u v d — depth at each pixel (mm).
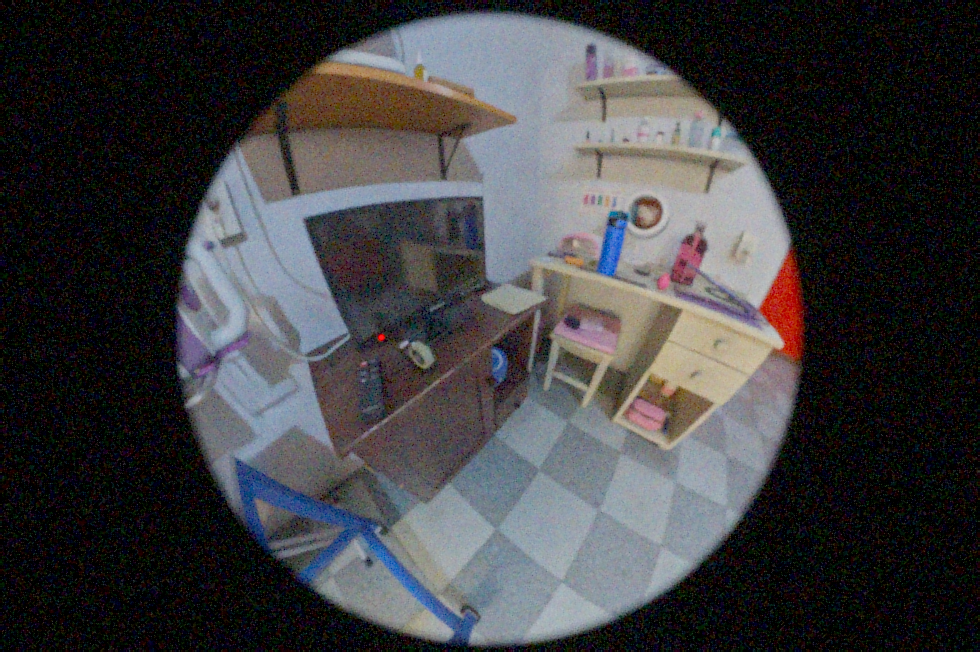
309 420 529
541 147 899
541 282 841
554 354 955
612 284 611
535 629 310
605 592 371
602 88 518
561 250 918
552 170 933
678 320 517
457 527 594
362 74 177
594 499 644
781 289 928
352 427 294
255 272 320
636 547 468
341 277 299
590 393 928
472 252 548
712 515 464
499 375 796
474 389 553
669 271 706
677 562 380
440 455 545
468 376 492
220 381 300
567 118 738
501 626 325
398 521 596
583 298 1184
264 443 415
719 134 363
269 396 413
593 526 562
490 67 498
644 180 685
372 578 417
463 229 490
